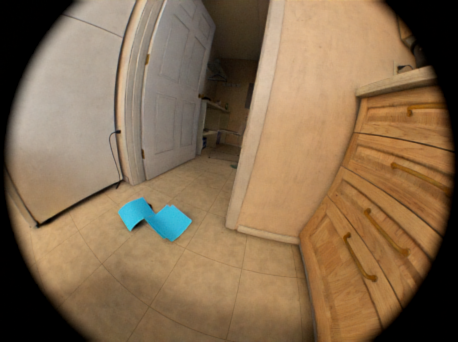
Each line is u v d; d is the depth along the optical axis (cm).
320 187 44.3
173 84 84.9
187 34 69.4
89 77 30.9
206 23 79.2
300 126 38.8
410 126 8.7
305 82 32.5
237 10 84.2
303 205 49.3
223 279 36.9
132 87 54.5
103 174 59.3
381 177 17.6
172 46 63.7
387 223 12.5
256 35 133.2
